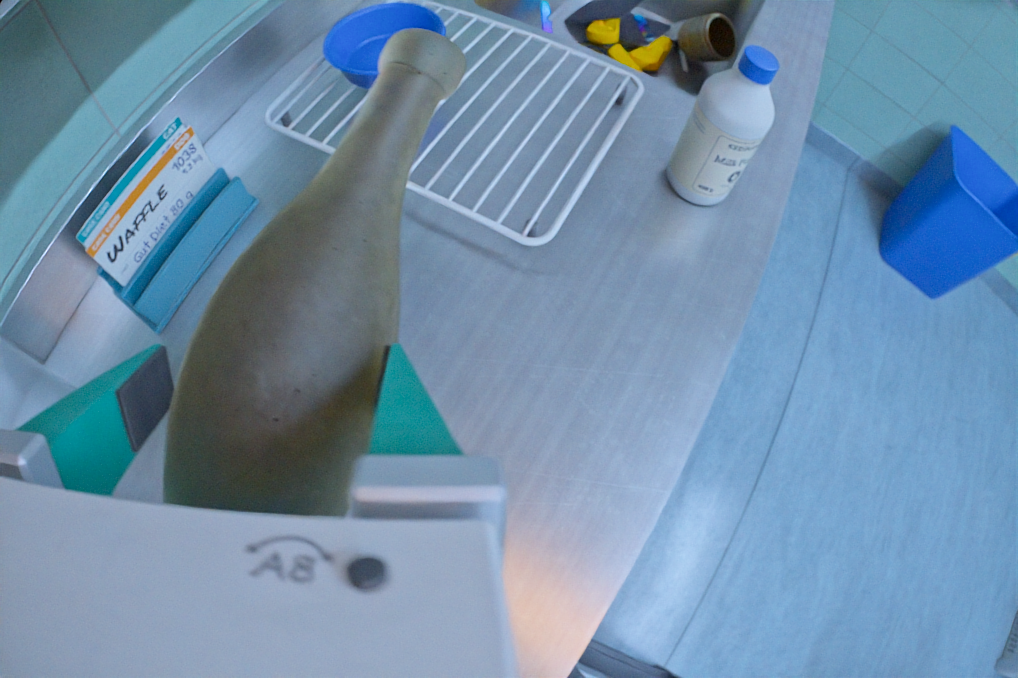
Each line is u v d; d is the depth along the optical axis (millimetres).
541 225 514
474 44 602
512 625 392
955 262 1375
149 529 67
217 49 472
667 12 919
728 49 840
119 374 124
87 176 409
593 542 419
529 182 531
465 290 486
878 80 1371
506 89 535
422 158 498
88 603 51
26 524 59
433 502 85
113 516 68
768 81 384
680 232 523
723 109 415
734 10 833
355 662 53
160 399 143
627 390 464
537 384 461
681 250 516
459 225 508
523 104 528
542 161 504
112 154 419
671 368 473
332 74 574
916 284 1589
